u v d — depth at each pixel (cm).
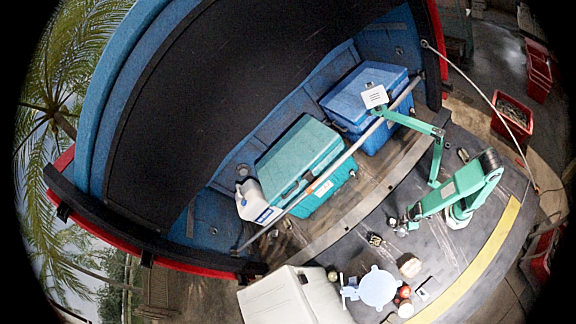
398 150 96.7
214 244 93.3
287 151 106.8
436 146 44.5
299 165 92.8
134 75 29.2
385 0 39.1
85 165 27.6
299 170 90.7
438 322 28.6
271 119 124.2
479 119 102.5
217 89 42.2
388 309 50.7
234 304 182.1
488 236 33.7
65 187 18.9
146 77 29.9
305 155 94.1
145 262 50.2
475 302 20.7
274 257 112.9
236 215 139.0
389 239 73.5
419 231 64.6
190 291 259.8
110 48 18.1
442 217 59.1
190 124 44.2
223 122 48.5
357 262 77.4
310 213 115.0
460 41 113.1
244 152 130.3
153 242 54.5
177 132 43.5
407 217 57.5
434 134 41.5
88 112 22.1
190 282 277.7
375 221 84.5
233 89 44.1
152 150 41.8
